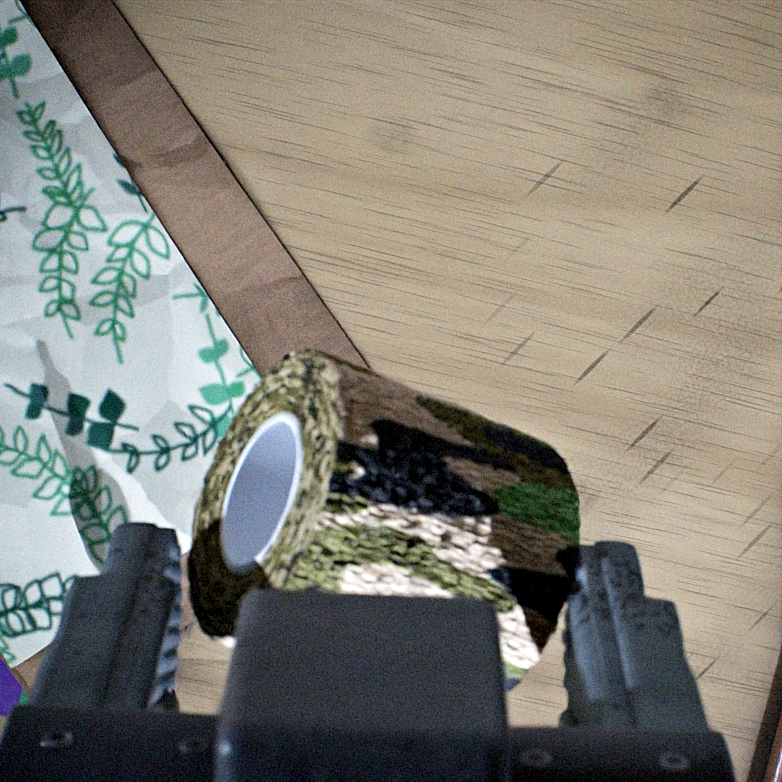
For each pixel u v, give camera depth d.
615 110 0.658
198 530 0.315
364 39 0.644
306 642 0.202
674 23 0.658
